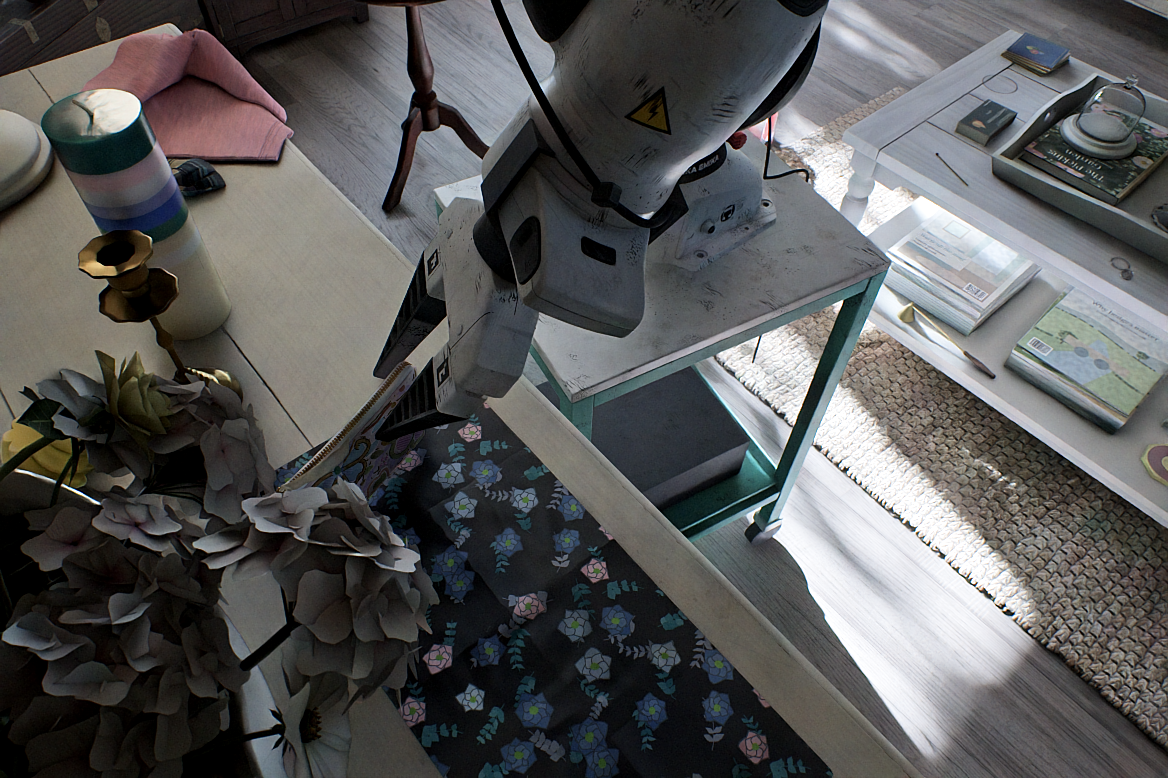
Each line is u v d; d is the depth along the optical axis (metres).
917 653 1.438
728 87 0.352
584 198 0.393
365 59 2.567
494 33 2.683
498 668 0.533
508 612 0.553
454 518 0.599
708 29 0.335
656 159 0.381
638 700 0.522
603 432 1.323
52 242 0.769
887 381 1.800
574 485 0.621
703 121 0.364
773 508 1.445
